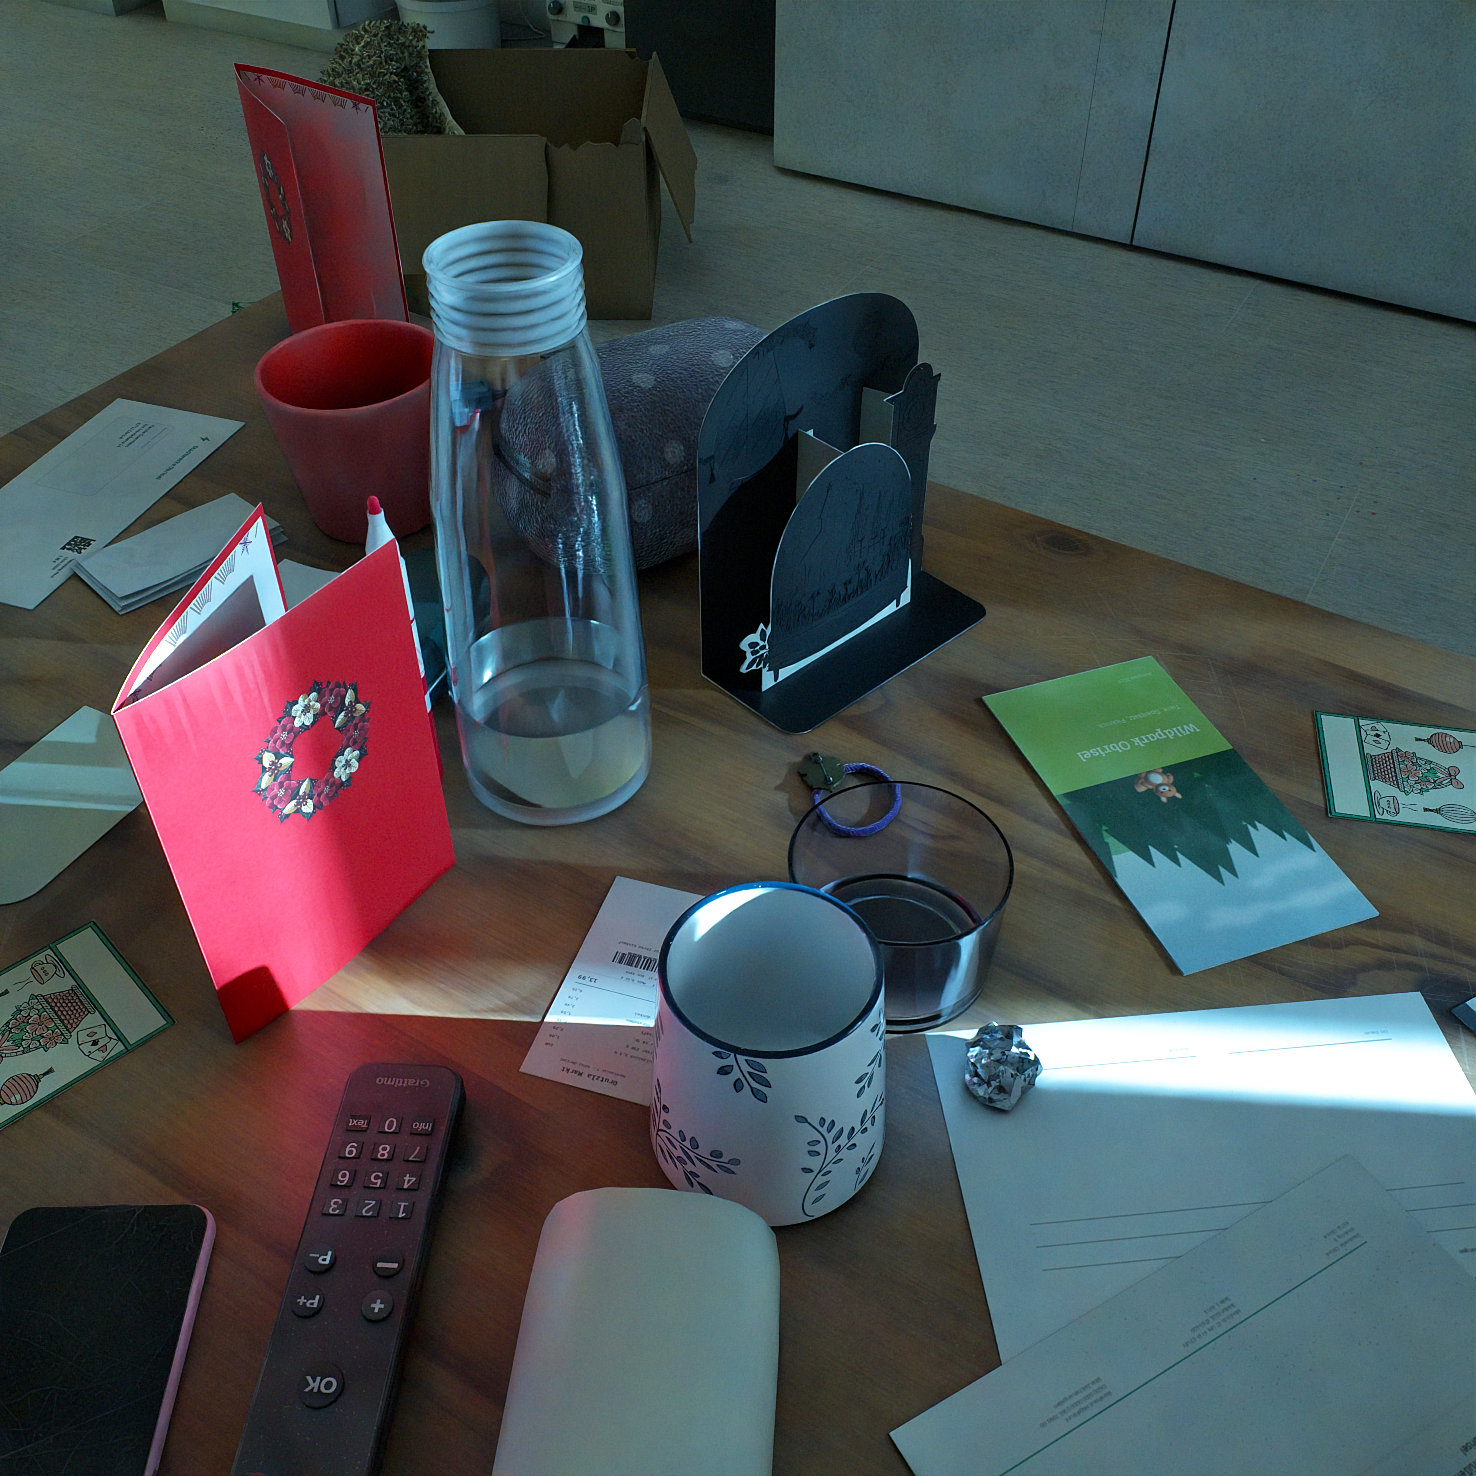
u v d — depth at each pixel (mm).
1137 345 1984
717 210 2310
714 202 2332
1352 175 1973
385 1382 484
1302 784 715
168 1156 566
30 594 828
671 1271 462
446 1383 501
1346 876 669
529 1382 446
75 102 2676
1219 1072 592
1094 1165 562
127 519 882
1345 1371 502
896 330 743
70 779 718
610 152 1883
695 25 2414
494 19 2766
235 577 564
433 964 635
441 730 745
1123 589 831
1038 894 664
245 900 568
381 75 2029
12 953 639
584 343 567
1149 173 2107
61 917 654
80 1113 580
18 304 2082
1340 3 1860
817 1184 526
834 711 753
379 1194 534
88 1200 552
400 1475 479
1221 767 722
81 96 2699
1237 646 793
